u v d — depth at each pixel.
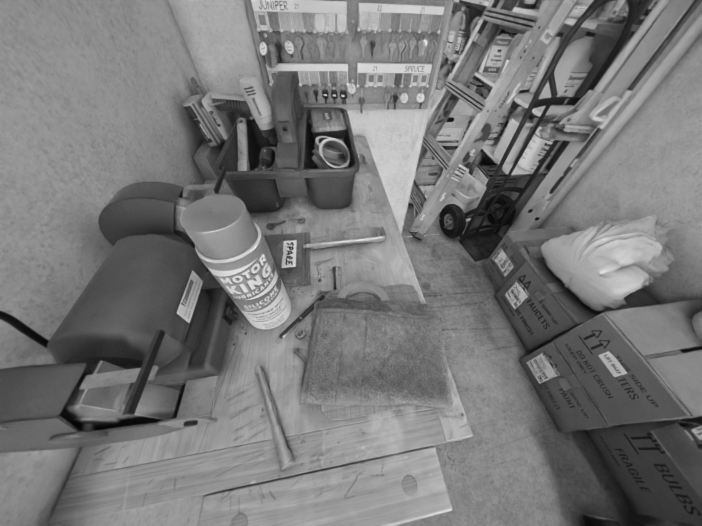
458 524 0.869
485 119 1.220
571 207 1.444
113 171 0.423
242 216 0.275
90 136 0.387
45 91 0.329
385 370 0.391
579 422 0.961
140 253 0.304
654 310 0.848
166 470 0.316
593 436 1.033
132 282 0.280
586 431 1.063
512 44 1.408
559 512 0.902
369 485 0.316
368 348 0.409
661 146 1.035
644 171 1.098
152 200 0.330
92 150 0.388
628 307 1.060
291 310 0.471
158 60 0.575
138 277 0.286
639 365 0.747
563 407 1.025
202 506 0.297
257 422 0.354
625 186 1.173
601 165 1.266
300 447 0.338
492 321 1.392
